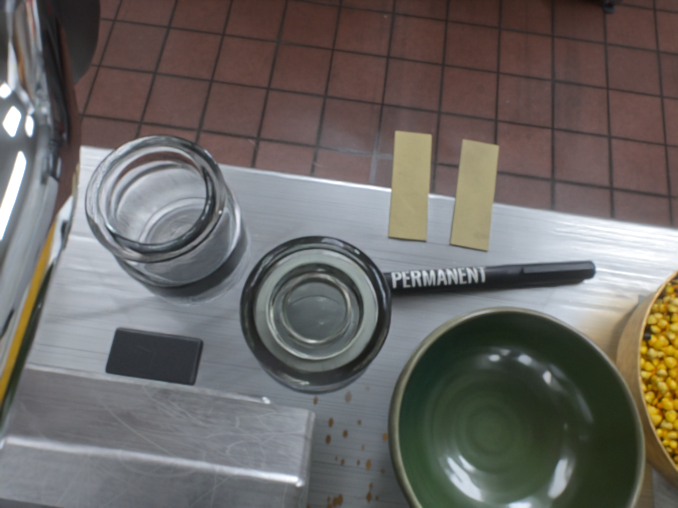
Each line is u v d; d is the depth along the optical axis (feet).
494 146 1.106
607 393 0.819
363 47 4.787
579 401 0.865
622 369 0.914
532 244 1.045
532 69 4.784
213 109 4.526
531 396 0.900
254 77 4.642
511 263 1.031
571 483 0.834
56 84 0.207
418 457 0.838
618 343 0.990
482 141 4.530
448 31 4.880
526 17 4.968
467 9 4.970
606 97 4.722
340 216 1.048
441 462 0.858
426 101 4.633
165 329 0.966
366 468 0.905
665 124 4.658
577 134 4.589
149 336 0.741
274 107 4.555
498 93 4.689
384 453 0.914
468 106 4.634
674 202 4.420
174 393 0.580
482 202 1.065
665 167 4.522
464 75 4.734
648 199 4.419
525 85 4.727
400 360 0.965
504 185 4.407
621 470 0.780
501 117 4.612
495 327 0.864
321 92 4.620
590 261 1.002
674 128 4.649
